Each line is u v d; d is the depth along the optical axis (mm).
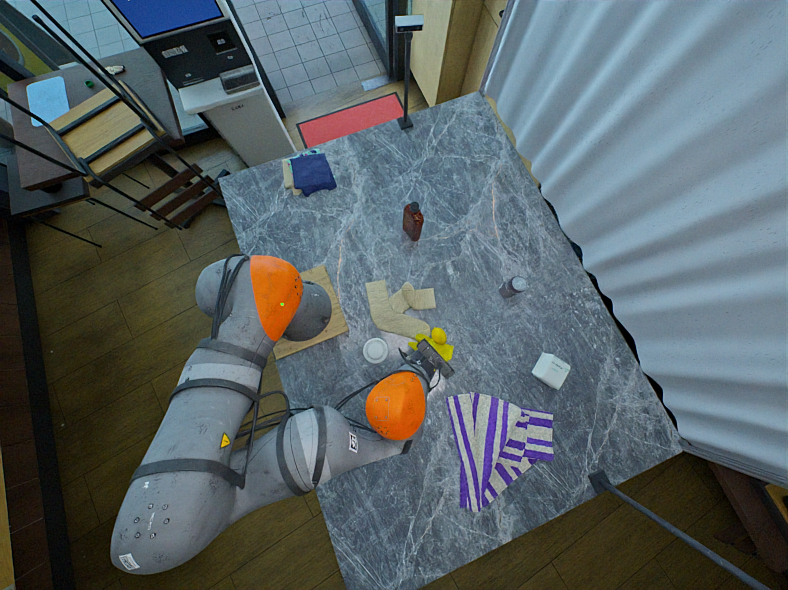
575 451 911
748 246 596
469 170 1127
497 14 1336
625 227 859
